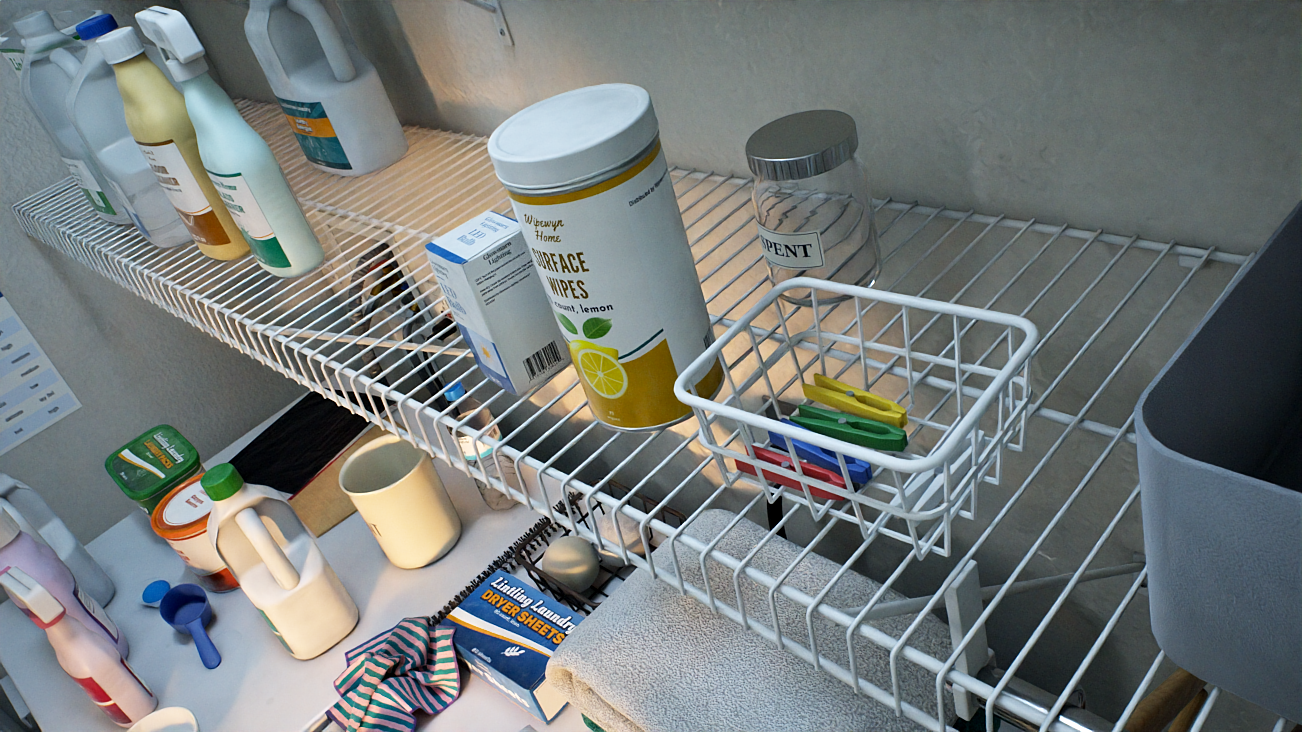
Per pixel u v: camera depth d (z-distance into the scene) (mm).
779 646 561
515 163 574
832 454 599
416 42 1237
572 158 562
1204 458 455
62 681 1364
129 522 1633
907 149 815
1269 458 516
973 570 529
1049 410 598
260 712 1222
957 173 795
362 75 1190
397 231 1073
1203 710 425
